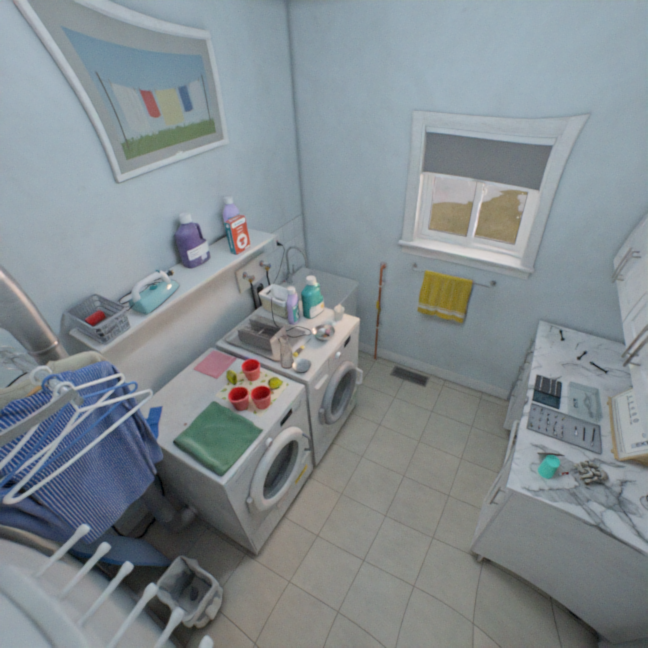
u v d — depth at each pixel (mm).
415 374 3418
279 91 2366
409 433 2901
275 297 2658
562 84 1804
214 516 2119
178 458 1727
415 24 1939
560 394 1976
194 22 1734
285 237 2963
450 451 2759
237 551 2242
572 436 1772
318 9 2128
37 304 1475
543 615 1958
